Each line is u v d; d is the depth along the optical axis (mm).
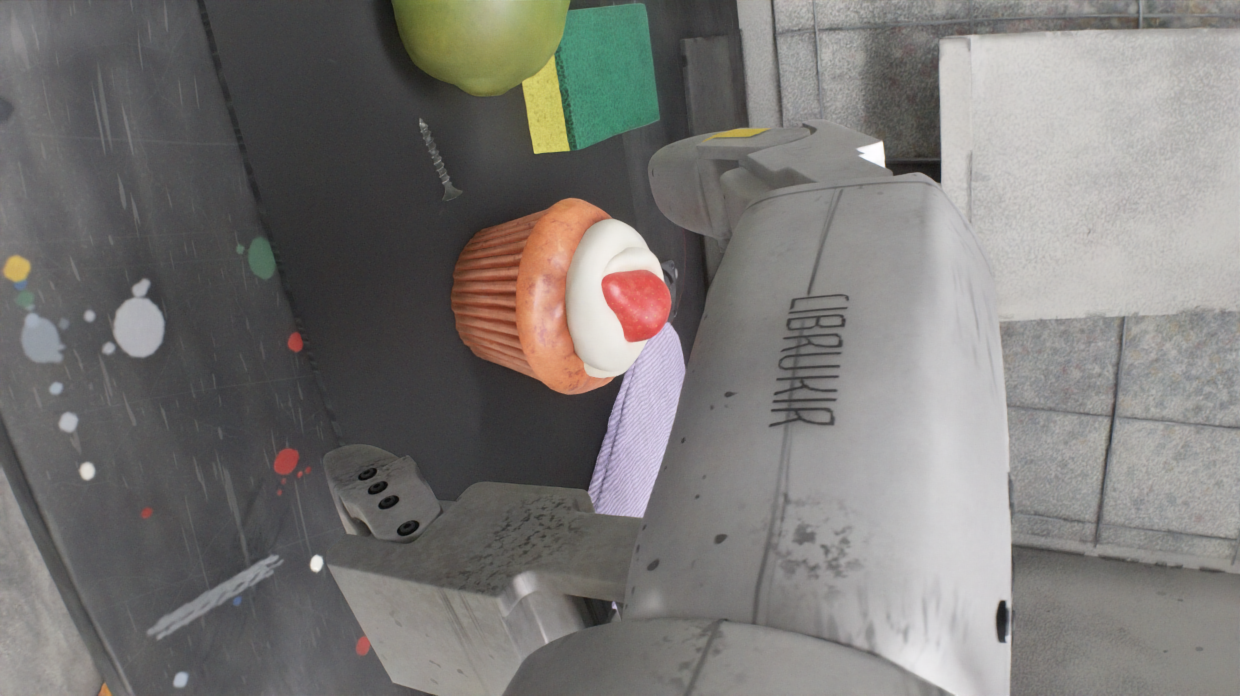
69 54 178
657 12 444
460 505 122
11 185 170
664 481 87
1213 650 446
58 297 183
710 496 81
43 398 181
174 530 216
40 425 181
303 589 259
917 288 87
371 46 263
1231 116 375
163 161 206
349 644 278
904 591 68
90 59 183
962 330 86
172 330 213
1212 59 367
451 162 303
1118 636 478
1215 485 483
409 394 293
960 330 86
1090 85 388
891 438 77
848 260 95
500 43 245
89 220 189
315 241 250
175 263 212
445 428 312
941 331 83
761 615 70
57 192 180
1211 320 452
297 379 253
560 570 102
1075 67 386
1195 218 399
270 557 247
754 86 559
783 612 69
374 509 127
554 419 378
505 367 343
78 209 186
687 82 477
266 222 235
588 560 102
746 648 59
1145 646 464
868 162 131
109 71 189
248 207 232
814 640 60
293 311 248
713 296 103
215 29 211
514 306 285
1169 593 504
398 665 122
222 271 226
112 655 199
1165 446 493
